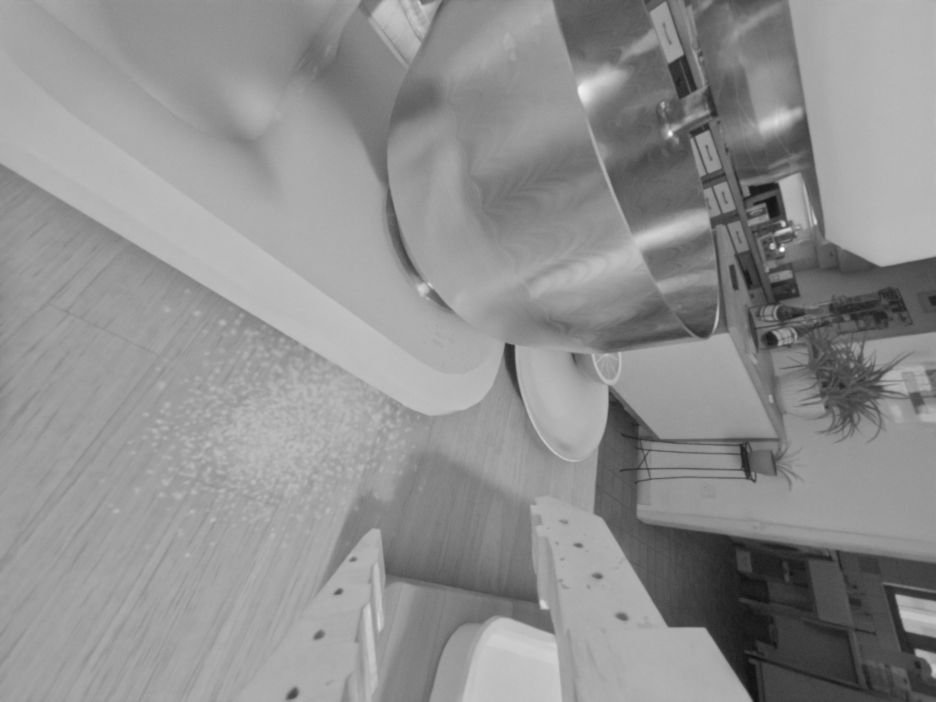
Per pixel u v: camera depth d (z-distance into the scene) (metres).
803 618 3.882
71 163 0.141
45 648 0.136
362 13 0.260
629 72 0.251
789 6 0.103
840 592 3.815
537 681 0.272
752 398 2.056
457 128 0.134
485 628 0.205
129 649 0.151
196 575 0.170
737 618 4.063
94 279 0.163
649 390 2.263
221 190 0.172
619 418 2.767
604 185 0.112
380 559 0.087
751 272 3.908
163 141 0.159
